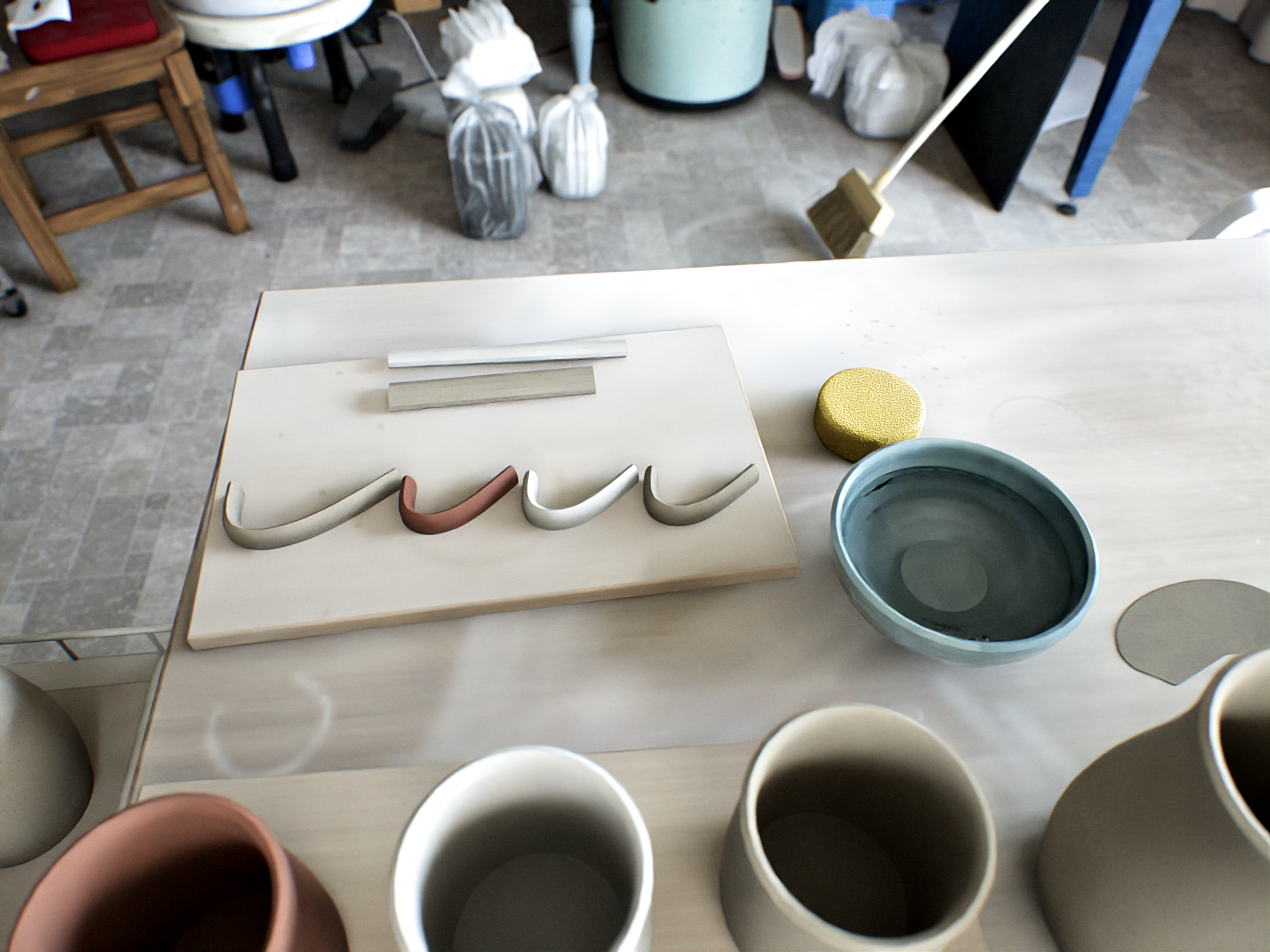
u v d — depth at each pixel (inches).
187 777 16.74
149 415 68.97
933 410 22.89
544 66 105.14
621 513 20.15
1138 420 22.71
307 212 86.16
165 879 13.44
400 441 21.50
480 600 18.67
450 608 18.60
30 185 84.71
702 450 21.36
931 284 26.15
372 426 21.81
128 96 100.22
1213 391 23.39
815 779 14.85
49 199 87.38
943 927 11.12
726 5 89.37
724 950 14.49
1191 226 85.38
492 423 21.89
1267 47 102.83
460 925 14.44
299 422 21.88
